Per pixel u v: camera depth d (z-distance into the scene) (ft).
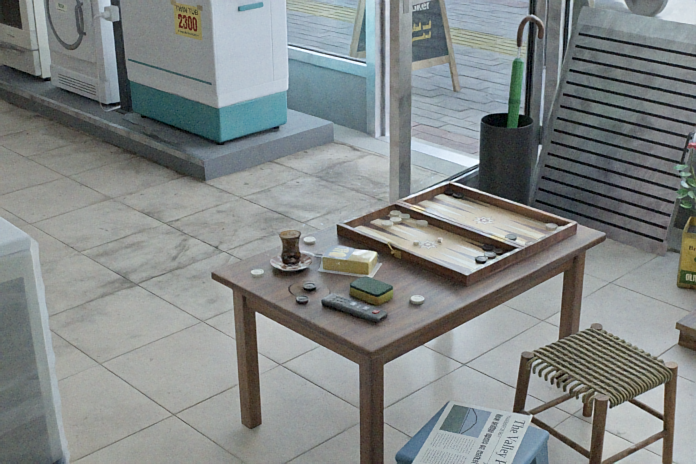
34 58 19.531
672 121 12.840
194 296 12.127
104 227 14.075
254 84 16.095
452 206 10.282
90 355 10.903
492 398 10.007
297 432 9.546
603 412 8.162
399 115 12.149
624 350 8.836
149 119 17.474
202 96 15.916
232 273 9.020
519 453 7.682
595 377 8.467
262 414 9.830
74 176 15.949
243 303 9.075
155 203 14.848
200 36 15.505
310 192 15.127
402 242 9.506
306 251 9.414
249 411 9.512
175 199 14.976
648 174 13.045
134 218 14.347
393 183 12.530
